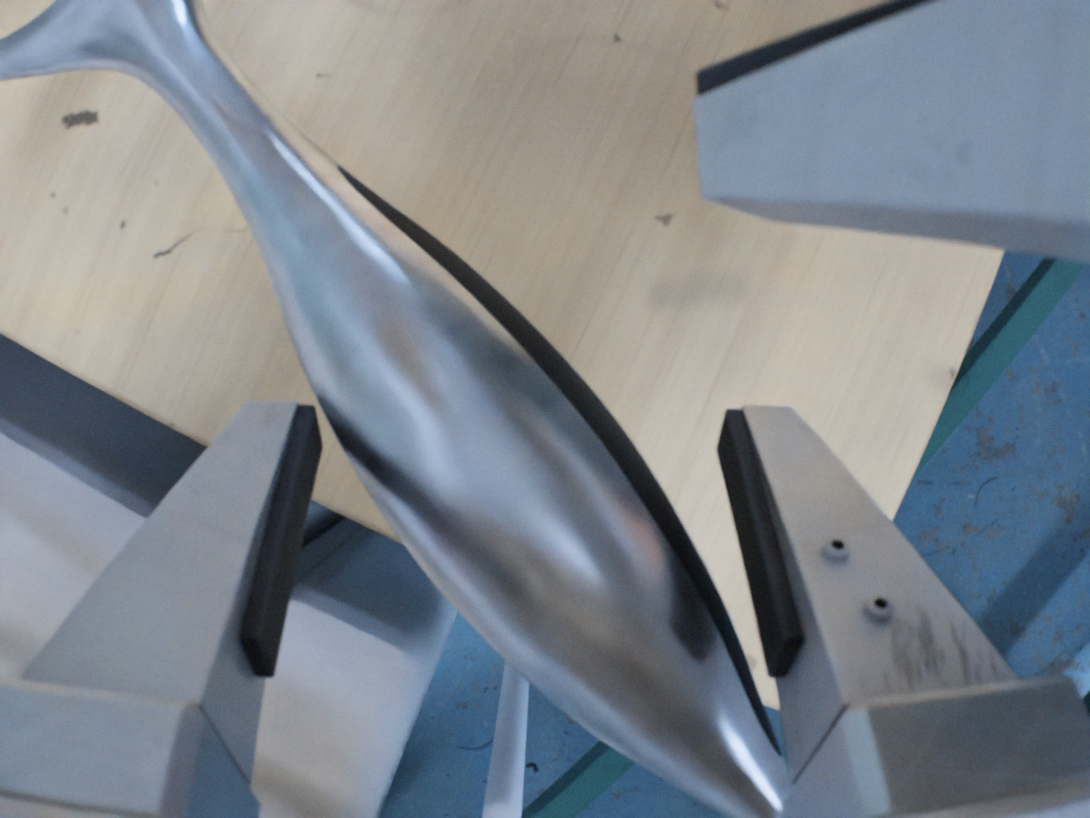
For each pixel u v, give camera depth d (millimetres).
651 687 80
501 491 80
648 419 203
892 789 54
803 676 72
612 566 80
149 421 316
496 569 81
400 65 201
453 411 81
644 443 203
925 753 56
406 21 200
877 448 202
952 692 61
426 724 967
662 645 80
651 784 966
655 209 201
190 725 57
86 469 230
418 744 968
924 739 57
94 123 202
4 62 93
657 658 80
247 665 73
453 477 81
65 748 54
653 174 201
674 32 200
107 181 202
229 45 201
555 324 202
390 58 201
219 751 61
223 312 203
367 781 151
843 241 201
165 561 73
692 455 203
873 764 56
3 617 135
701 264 202
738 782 83
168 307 203
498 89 201
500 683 964
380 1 200
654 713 81
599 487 82
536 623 81
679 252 201
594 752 844
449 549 82
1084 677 957
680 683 80
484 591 82
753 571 83
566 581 79
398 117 201
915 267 201
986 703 59
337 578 251
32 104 202
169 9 91
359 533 319
